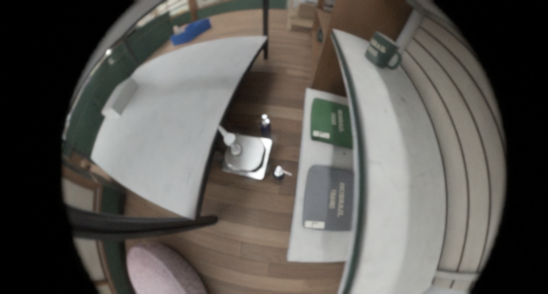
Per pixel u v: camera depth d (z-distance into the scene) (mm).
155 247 401
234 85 537
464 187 113
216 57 614
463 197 112
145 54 950
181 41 1077
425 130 212
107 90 508
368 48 239
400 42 271
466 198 101
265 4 449
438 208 160
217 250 549
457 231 104
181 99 509
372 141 184
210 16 1690
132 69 853
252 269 537
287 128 748
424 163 184
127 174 384
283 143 721
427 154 192
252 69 888
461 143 126
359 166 193
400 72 284
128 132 445
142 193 374
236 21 1352
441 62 115
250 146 511
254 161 495
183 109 491
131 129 451
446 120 171
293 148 717
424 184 171
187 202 389
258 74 871
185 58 630
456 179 144
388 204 158
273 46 1021
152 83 559
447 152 179
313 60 828
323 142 596
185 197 393
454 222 123
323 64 573
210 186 635
